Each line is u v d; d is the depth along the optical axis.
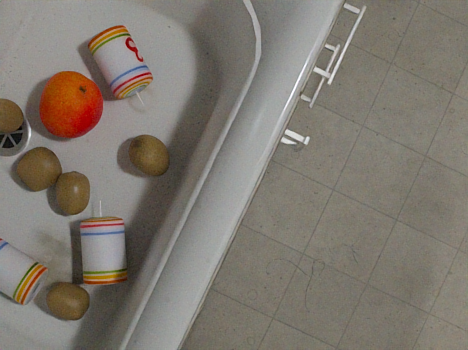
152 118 0.785
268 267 1.414
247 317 1.410
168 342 0.635
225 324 1.409
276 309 1.410
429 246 1.413
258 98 0.646
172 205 0.739
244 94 0.647
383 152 1.423
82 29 0.791
